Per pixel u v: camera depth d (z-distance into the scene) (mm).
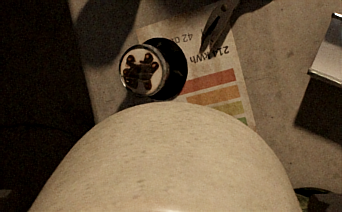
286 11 378
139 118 100
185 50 418
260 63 392
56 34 1542
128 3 436
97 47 455
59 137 1588
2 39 1639
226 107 408
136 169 80
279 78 387
